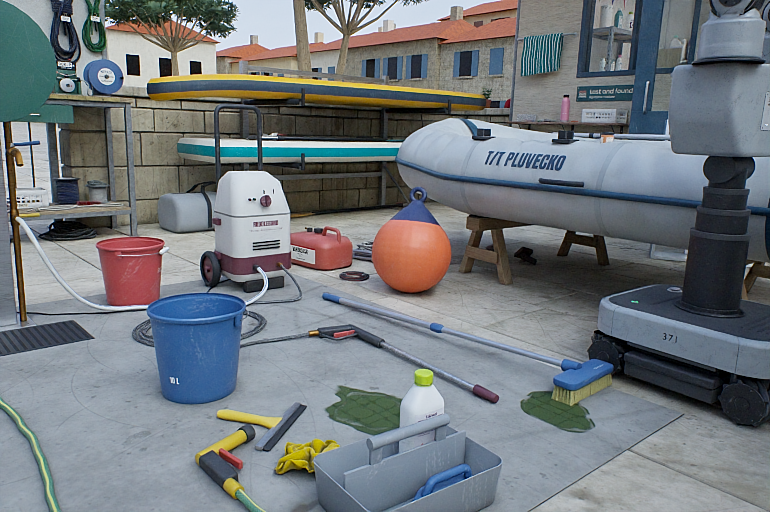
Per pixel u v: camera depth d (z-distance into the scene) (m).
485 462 1.330
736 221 1.818
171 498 1.281
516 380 1.935
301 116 5.379
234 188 2.768
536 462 1.461
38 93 2.028
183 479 1.349
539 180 2.583
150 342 2.135
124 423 1.589
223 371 1.720
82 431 1.543
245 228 2.762
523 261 3.682
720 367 1.702
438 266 2.806
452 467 1.355
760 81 1.663
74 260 3.395
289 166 4.515
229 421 1.614
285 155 4.368
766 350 1.631
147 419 1.613
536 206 2.693
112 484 1.324
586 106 5.458
